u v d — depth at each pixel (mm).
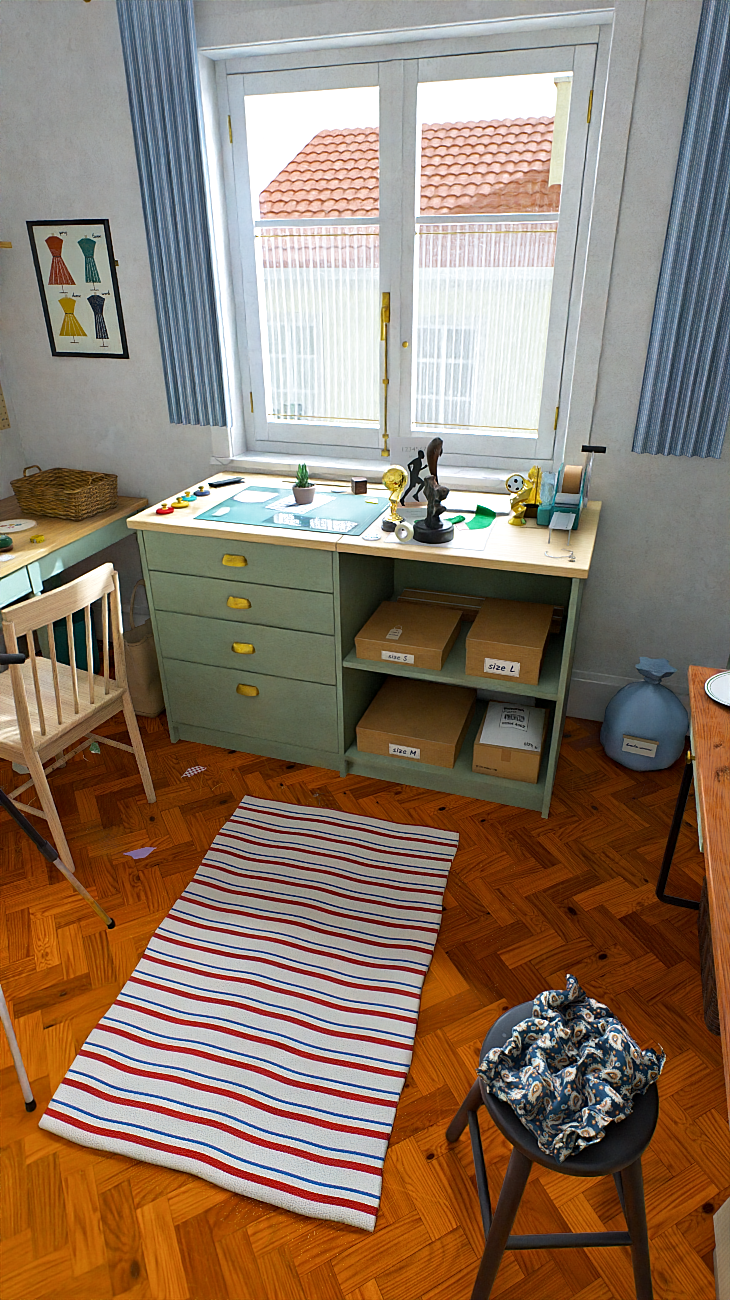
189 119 2395
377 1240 1409
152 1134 1571
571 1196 1473
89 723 2255
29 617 1911
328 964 1953
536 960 1969
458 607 2702
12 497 3206
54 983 1915
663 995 1873
